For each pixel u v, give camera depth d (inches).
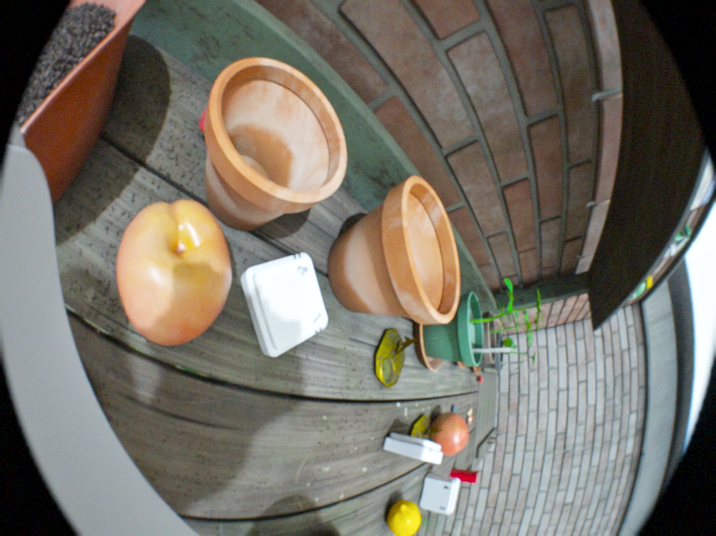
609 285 11.28
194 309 3.53
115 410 2.75
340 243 9.54
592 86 4.90
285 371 7.44
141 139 4.42
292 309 7.21
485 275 24.27
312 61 6.47
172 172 5.39
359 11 6.24
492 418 40.33
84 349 2.41
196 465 4.12
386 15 6.27
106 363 2.94
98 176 3.19
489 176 12.57
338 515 7.09
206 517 3.63
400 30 6.76
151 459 3.09
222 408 5.41
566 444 26.58
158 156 4.98
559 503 19.49
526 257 19.54
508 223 16.28
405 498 10.71
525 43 5.33
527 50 5.55
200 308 3.69
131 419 3.08
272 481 5.74
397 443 9.74
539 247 17.90
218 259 4.20
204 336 5.59
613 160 7.05
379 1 5.76
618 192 7.42
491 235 18.09
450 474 16.13
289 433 6.86
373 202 12.89
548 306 30.29
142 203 4.53
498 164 11.72
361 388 10.07
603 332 29.24
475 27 5.88
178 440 4.01
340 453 8.23
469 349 11.63
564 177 10.60
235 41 5.41
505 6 4.36
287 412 7.05
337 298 9.91
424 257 10.65
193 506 3.39
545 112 7.81
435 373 16.25
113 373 3.05
